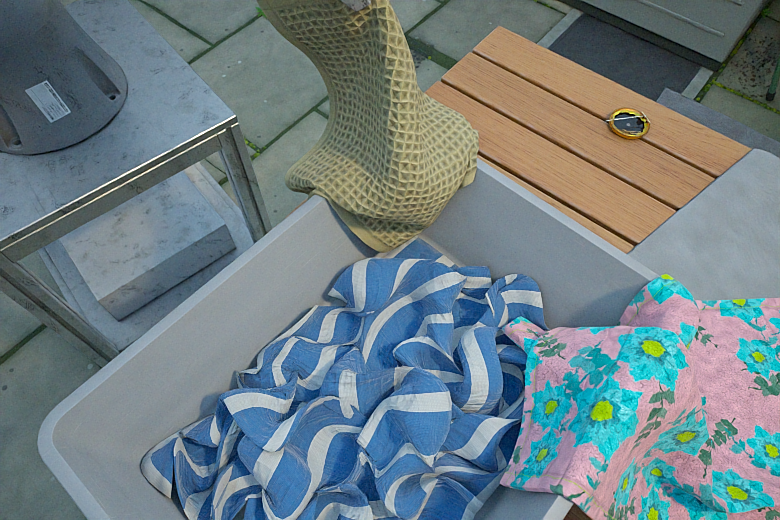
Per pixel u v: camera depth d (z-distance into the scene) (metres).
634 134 0.683
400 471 0.428
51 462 0.355
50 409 1.216
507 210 0.491
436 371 0.503
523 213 0.480
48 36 0.754
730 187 0.638
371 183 0.454
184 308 0.412
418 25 1.922
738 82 1.789
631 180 0.649
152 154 0.834
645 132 0.679
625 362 0.387
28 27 0.726
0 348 1.287
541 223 0.473
